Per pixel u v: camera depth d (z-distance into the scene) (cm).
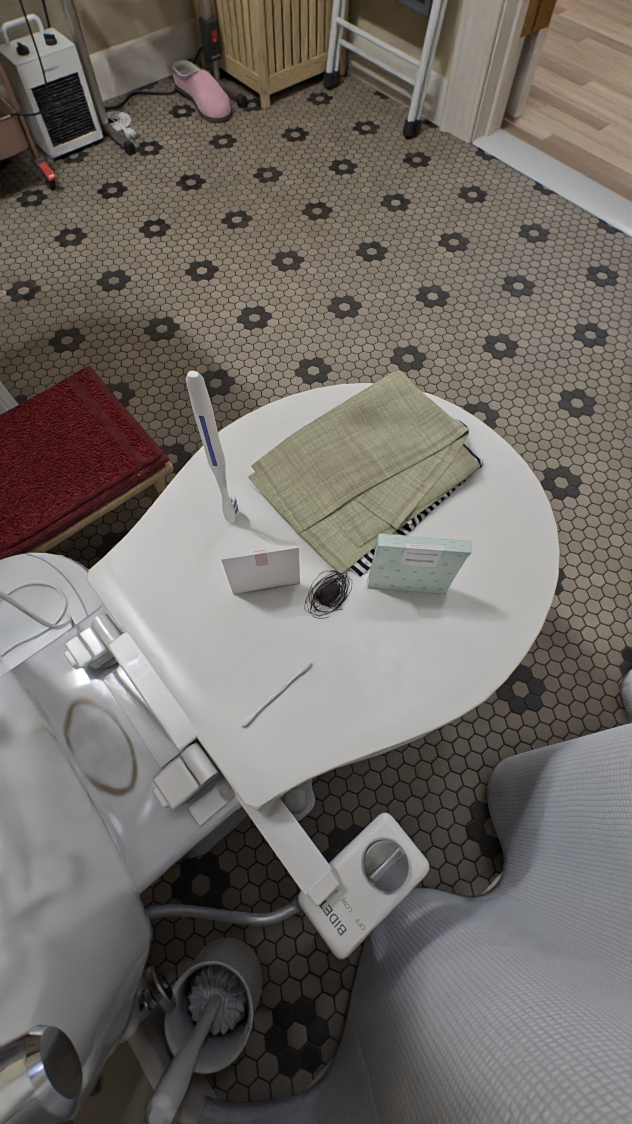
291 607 47.5
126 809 44.0
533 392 116.9
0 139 134.0
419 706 43.7
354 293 130.6
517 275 133.6
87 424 82.2
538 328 125.4
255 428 56.2
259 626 46.8
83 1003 22.1
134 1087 56.2
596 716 87.1
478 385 117.7
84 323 126.1
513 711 87.3
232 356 121.5
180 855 43.0
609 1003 31.9
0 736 30.4
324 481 50.6
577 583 97.2
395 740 42.5
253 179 151.0
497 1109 25.4
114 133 156.1
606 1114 21.5
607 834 47.4
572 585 97.0
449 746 84.9
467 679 44.7
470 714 87.1
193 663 45.2
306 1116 58.7
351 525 49.8
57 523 75.1
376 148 157.7
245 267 134.7
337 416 52.6
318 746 42.3
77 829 32.8
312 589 47.8
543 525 51.2
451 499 52.6
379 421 53.3
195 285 131.9
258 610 47.4
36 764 33.2
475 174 152.1
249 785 41.0
